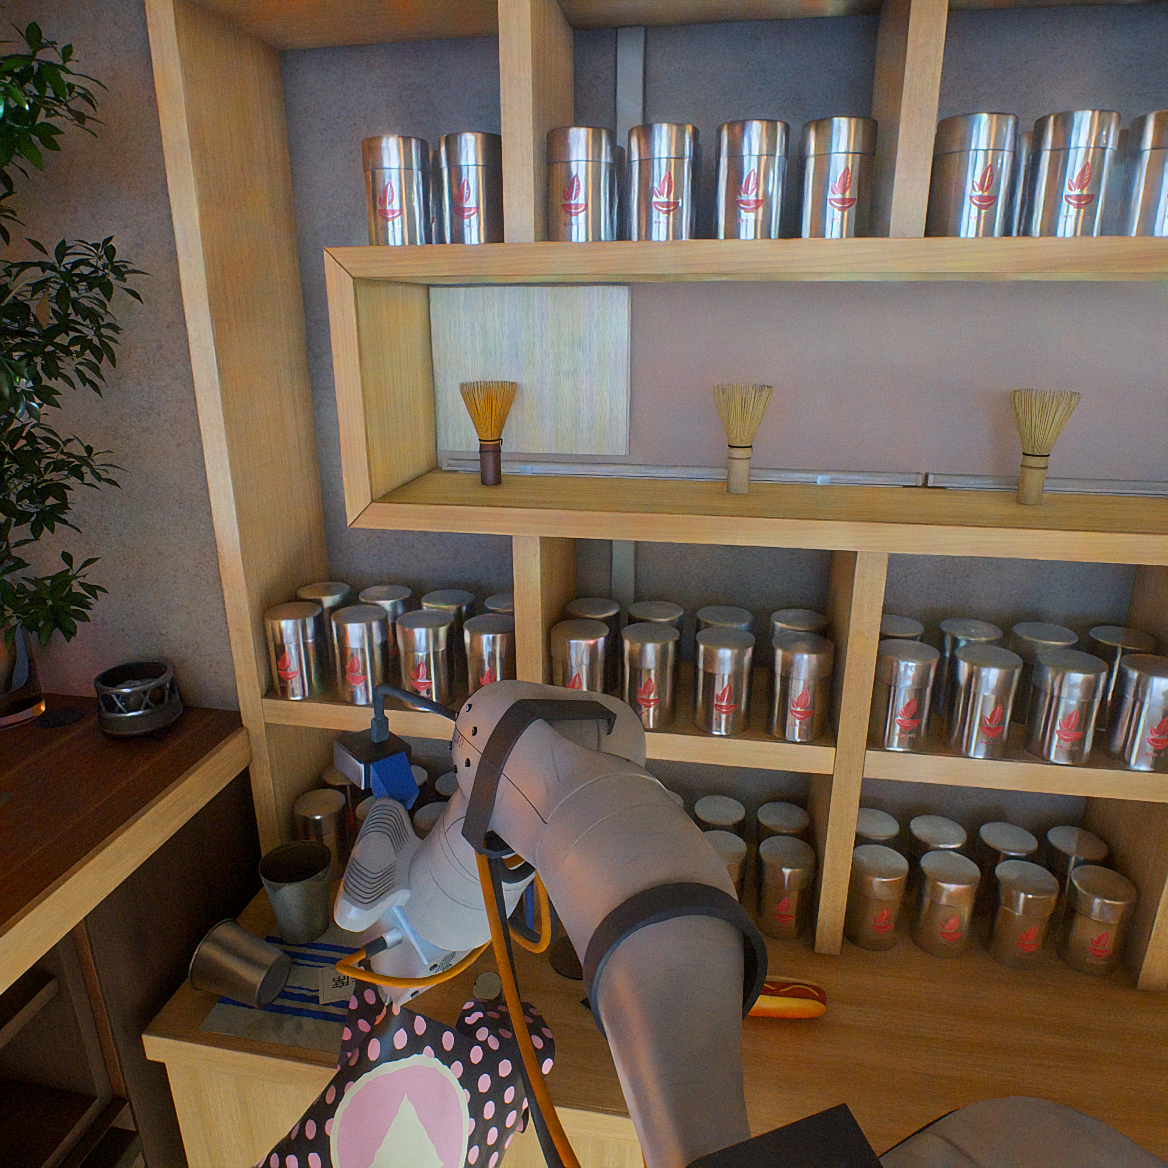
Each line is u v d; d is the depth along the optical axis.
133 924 0.875
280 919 0.974
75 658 1.093
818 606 1.062
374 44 0.949
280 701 1.007
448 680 0.982
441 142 0.794
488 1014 0.775
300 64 0.970
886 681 0.871
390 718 0.985
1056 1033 0.862
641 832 0.326
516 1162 0.843
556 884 0.340
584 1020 0.885
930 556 1.017
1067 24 0.828
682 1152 0.213
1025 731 0.887
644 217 0.775
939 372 0.898
